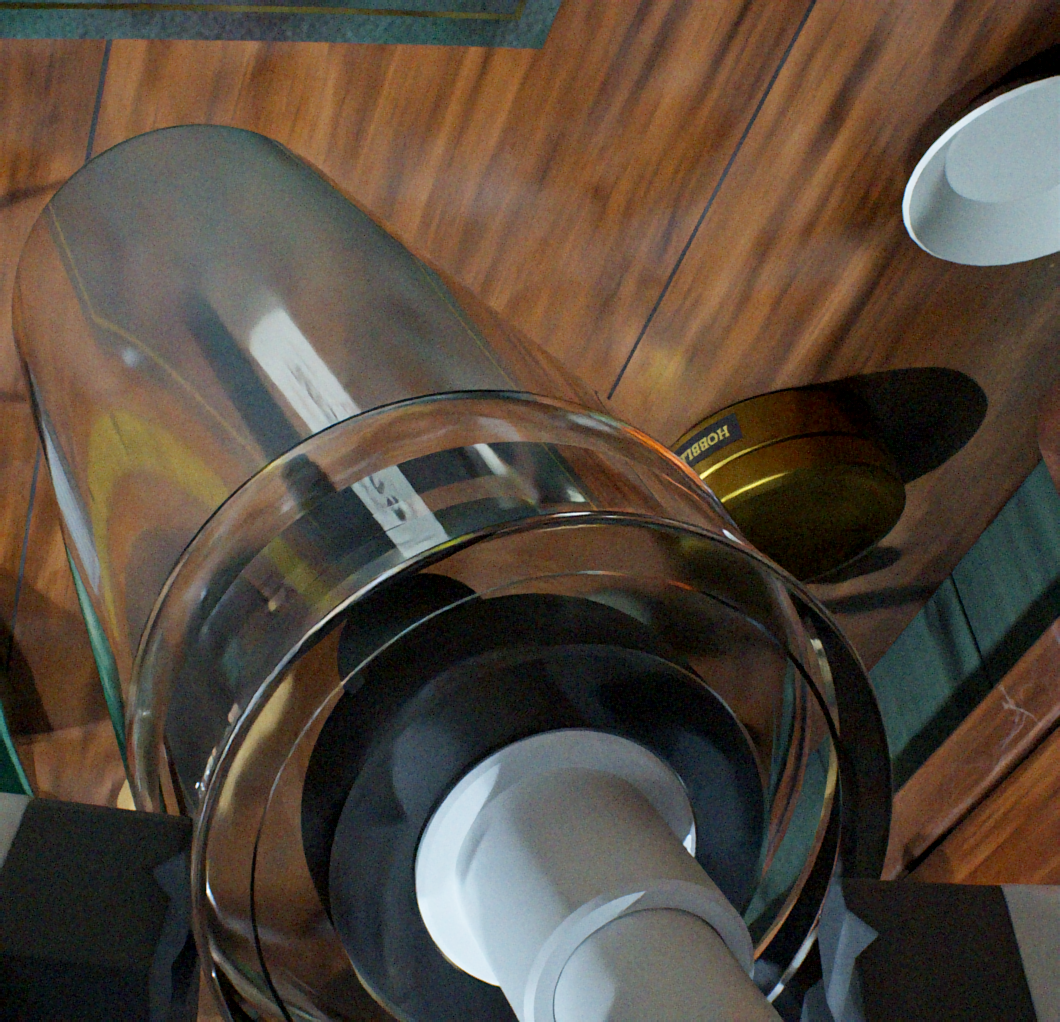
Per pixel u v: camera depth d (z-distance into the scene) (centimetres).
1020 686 41.8
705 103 56.5
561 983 10.8
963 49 56.9
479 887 11.7
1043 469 78.1
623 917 10.8
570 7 52.1
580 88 54.9
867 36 55.6
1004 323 69.5
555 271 61.4
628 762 12.3
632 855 11.1
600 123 56.2
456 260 59.9
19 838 11.3
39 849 11.3
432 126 54.8
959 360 70.9
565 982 10.8
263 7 49.6
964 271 66.3
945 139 57.7
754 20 54.1
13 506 65.1
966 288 67.2
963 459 76.9
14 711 73.6
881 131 59.3
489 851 11.8
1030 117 59.6
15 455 62.8
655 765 12.3
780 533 71.3
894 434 74.1
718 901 11.0
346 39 51.2
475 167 56.6
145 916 10.9
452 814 12.0
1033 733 41.5
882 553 81.8
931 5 55.0
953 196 61.9
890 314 67.5
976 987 10.9
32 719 77.3
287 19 50.2
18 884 11.0
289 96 52.5
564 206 59.0
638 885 10.8
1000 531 81.0
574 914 10.8
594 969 10.6
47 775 81.5
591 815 11.6
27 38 48.5
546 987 10.8
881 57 56.5
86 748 80.3
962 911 11.6
